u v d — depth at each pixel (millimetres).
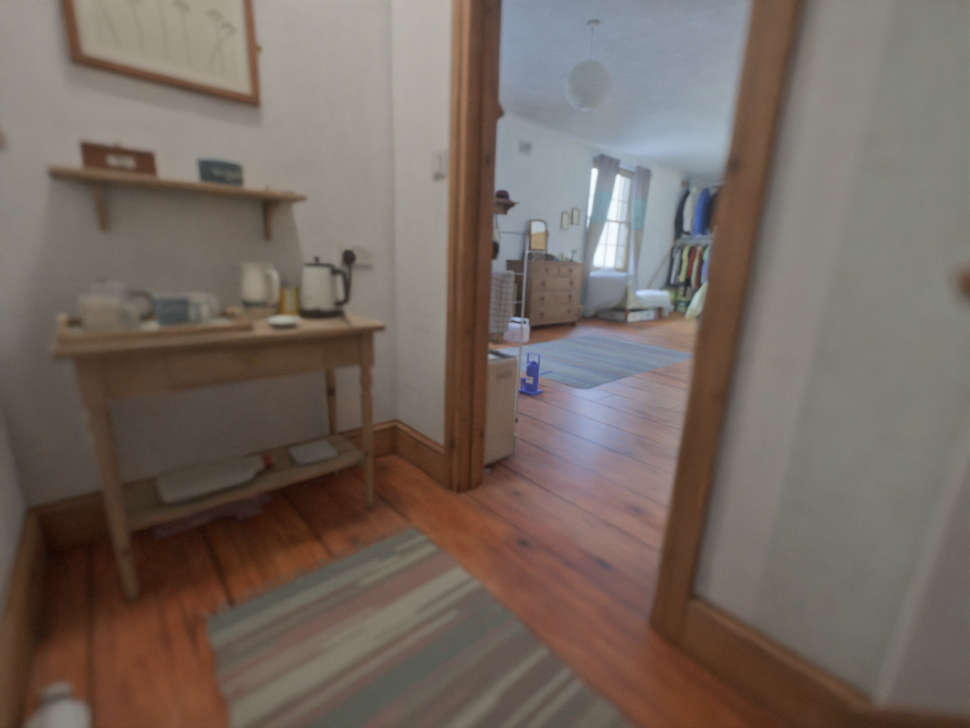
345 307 1781
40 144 1136
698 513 988
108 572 1254
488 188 1502
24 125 1111
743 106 826
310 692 932
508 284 2235
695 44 3387
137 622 1093
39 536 1247
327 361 1370
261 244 1528
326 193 1637
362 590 1218
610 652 1063
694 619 1030
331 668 988
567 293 5960
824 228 768
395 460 1998
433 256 1664
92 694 915
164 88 1274
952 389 677
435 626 1111
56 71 1128
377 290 1859
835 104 735
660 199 7977
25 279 1169
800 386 826
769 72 780
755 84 807
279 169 1516
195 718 877
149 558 1316
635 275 7758
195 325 1122
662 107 4787
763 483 898
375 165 1739
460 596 1211
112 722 864
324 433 1836
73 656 996
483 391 1710
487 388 1844
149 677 956
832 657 847
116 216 1263
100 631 1064
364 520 1543
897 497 743
